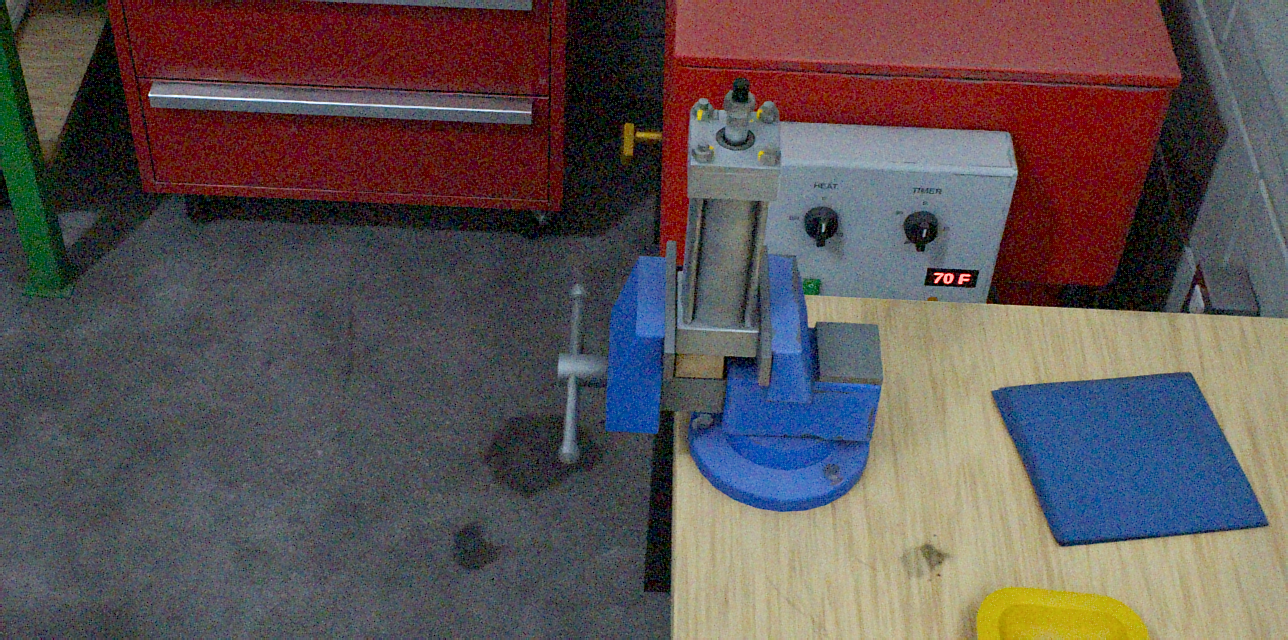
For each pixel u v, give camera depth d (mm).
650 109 3264
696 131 1268
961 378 1540
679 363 1399
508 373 2787
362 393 2753
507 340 2838
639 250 2993
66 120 2875
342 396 2748
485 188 2844
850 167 1842
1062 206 1951
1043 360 1557
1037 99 1853
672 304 1369
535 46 2647
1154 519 1426
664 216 2009
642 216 3054
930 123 1883
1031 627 1345
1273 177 1837
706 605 1367
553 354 2818
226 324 2857
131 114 2781
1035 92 1847
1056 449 1476
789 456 1429
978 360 1556
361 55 2677
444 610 2465
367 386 2764
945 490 1451
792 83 1858
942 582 1385
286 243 2995
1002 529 1423
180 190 2884
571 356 1434
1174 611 1368
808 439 1435
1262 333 1584
